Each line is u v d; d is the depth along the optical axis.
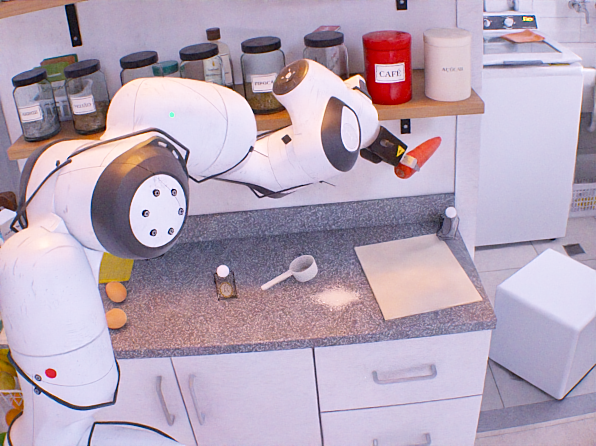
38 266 0.545
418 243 1.490
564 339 1.954
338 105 0.898
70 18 1.305
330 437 1.420
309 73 0.889
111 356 0.628
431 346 1.279
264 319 1.304
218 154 0.695
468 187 1.543
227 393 1.336
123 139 0.614
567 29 3.094
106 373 0.613
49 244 0.559
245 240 1.581
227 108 0.692
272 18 1.333
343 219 1.571
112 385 0.624
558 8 3.035
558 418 2.044
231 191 1.549
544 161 2.757
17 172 3.461
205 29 1.341
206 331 1.285
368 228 1.578
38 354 0.561
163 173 0.567
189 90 0.660
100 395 0.606
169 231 0.576
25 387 0.588
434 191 1.561
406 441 1.437
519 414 2.092
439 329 1.240
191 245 1.583
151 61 1.166
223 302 1.366
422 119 1.461
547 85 2.567
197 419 1.380
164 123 0.628
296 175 0.918
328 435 1.416
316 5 1.320
